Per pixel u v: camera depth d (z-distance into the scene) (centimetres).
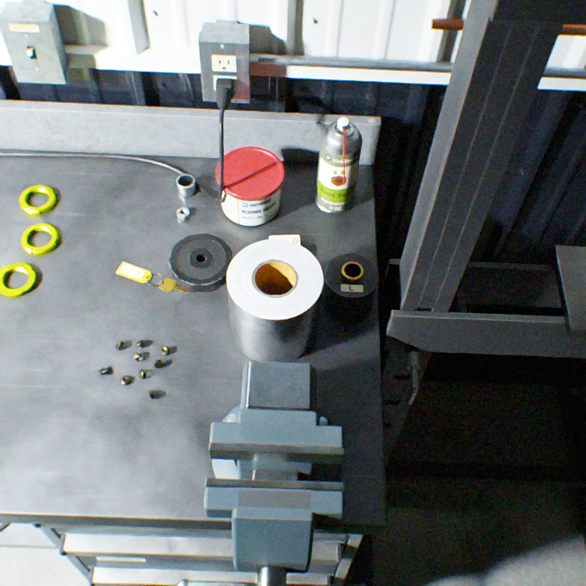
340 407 108.8
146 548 119.5
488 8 69.0
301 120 125.6
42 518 100.3
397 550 185.8
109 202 127.4
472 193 90.0
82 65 118.8
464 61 77.8
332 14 111.9
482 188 89.1
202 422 106.8
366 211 128.4
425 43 115.1
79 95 127.0
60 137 130.0
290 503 82.6
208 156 133.2
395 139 134.0
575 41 114.9
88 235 123.5
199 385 109.9
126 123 126.8
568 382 206.9
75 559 135.3
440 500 192.9
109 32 115.9
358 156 118.1
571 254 116.6
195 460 103.8
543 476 182.9
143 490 101.3
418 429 203.1
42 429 105.4
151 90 125.2
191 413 107.5
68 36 116.8
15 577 179.2
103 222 125.1
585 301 112.0
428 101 124.9
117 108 125.5
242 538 84.0
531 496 194.4
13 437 104.6
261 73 119.3
